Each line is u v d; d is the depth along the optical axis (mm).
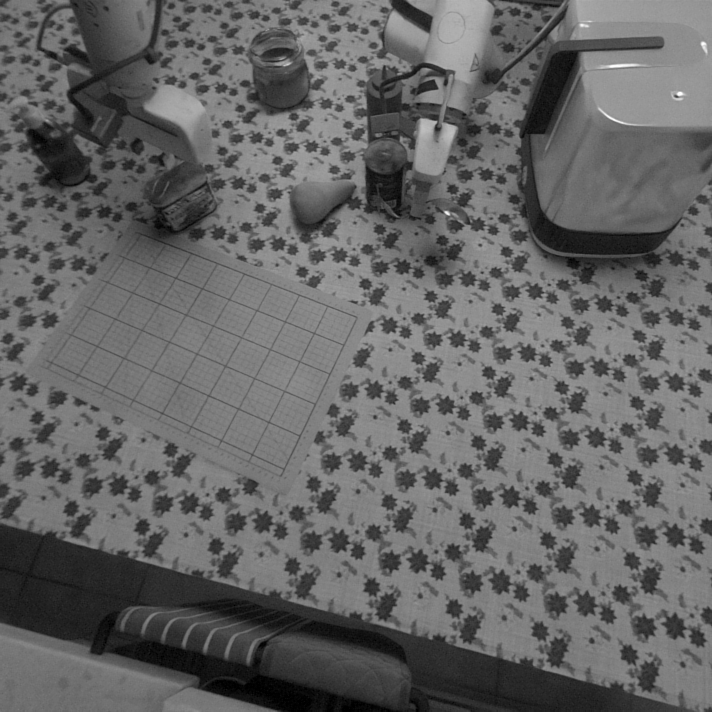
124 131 735
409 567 682
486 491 716
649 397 758
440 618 658
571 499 708
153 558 698
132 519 718
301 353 802
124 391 788
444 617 659
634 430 741
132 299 849
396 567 683
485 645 645
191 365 800
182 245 886
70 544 1489
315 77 1030
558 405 759
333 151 956
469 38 691
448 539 694
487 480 721
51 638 649
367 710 1175
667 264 842
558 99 727
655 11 674
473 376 780
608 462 725
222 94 1021
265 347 808
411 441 746
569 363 783
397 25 817
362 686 589
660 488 709
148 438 761
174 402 779
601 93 626
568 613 656
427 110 726
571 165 693
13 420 779
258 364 797
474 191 910
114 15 566
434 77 708
